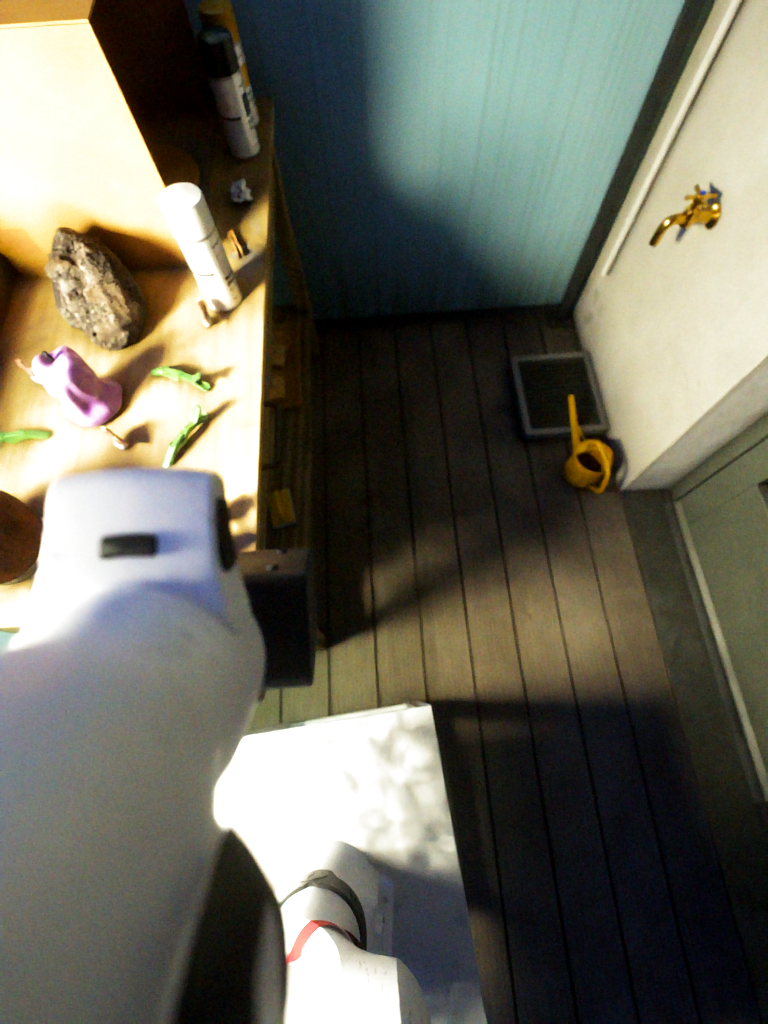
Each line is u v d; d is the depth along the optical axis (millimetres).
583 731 1381
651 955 1193
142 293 895
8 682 104
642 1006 1158
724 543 1400
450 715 1404
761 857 1262
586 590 1530
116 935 82
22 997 66
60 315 880
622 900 1235
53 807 83
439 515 1635
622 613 1501
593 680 1431
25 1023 65
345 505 1656
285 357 1573
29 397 814
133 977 84
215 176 1011
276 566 256
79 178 755
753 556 1292
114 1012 78
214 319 868
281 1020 157
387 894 691
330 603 1532
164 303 885
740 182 1032
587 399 1741
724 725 1379
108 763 97
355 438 1752
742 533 1327
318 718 1409
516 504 1643
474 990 656
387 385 1835
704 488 1471
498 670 1447
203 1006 105
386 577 1559
